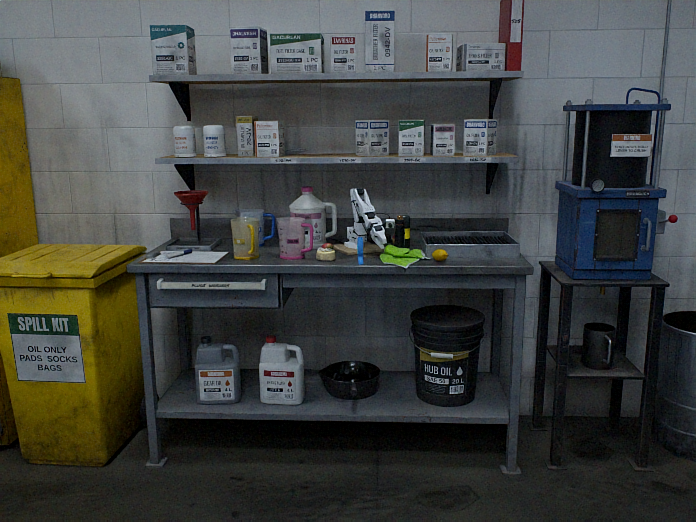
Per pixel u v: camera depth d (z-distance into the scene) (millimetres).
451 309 2953
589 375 2719
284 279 2630
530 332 3197
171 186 3136
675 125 2948
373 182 3079
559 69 2923
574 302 3152
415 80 2831
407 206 3095
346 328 3244
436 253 2605
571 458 2878
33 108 3090
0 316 2681
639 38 2877
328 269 2575
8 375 2750
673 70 2898
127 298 2927
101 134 3099
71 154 3128
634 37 2877
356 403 2859
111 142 3105
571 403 3265
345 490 2647
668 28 2837
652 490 2629
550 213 3065
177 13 2960
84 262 2661
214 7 2946
